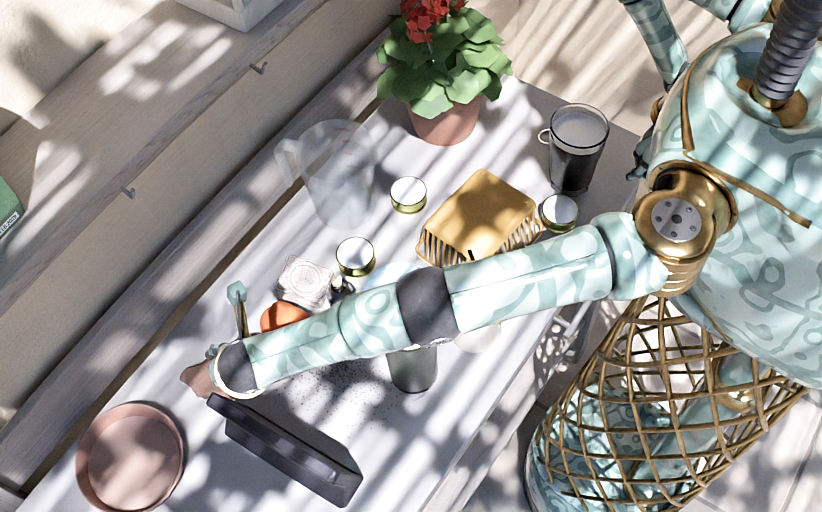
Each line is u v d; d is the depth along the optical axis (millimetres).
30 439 955
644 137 1114
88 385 1022
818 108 681
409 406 1034
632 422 1686
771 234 667
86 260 955
